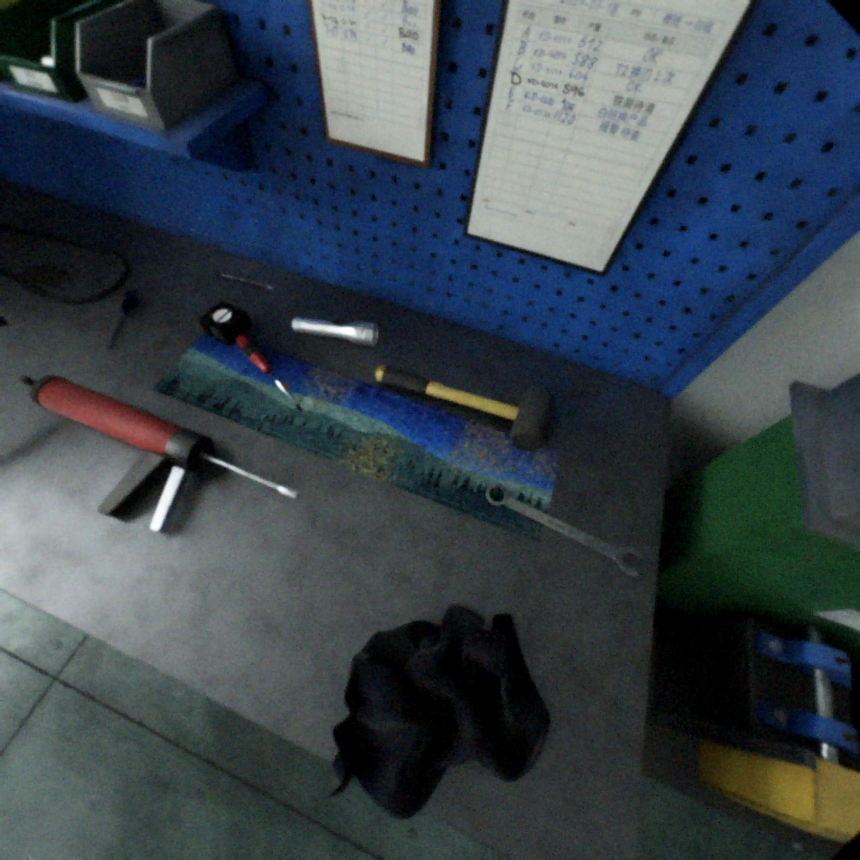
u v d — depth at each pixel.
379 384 0.747
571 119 0.460
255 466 0.657
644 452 0.699
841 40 0.356
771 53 0.383
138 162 0.799
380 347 0.791
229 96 0.550
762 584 0.645
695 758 0.852
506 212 0.576
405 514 0.628
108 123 0.511
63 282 0.847
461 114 0.521
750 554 0.586
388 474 0.659
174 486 0.603
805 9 0.351
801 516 0.498
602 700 0.516
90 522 0.602
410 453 0.679
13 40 0.518
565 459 0.686
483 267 0.697
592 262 0.587
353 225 0.728
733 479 0.643
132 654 0.521
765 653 0.688
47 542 0.586
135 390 0.721
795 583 0.604
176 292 0.846
